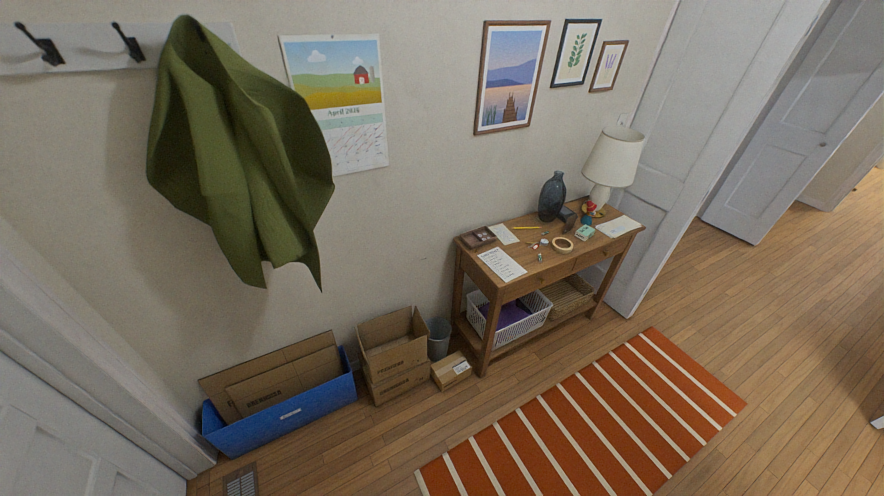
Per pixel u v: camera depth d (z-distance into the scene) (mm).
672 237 1829
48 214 846
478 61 1188
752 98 1375
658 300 2432
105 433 1067
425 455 1573
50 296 853
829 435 1728
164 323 1170
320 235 1278
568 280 2281
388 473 1510
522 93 1356
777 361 2067
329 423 1667
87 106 770
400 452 1579
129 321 1105
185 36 740
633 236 1802
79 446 956
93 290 998
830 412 1825
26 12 654
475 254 1528
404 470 1522
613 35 1427
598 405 1795
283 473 1492
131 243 976
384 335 1764
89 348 945
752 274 2706
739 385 1929
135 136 842
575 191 1971
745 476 1563
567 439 1653
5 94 700
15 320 799
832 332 2268
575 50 1363
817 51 2338
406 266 1619
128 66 754
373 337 1730
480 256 1512
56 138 775
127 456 1133
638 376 1940
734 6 1341
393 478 1496
